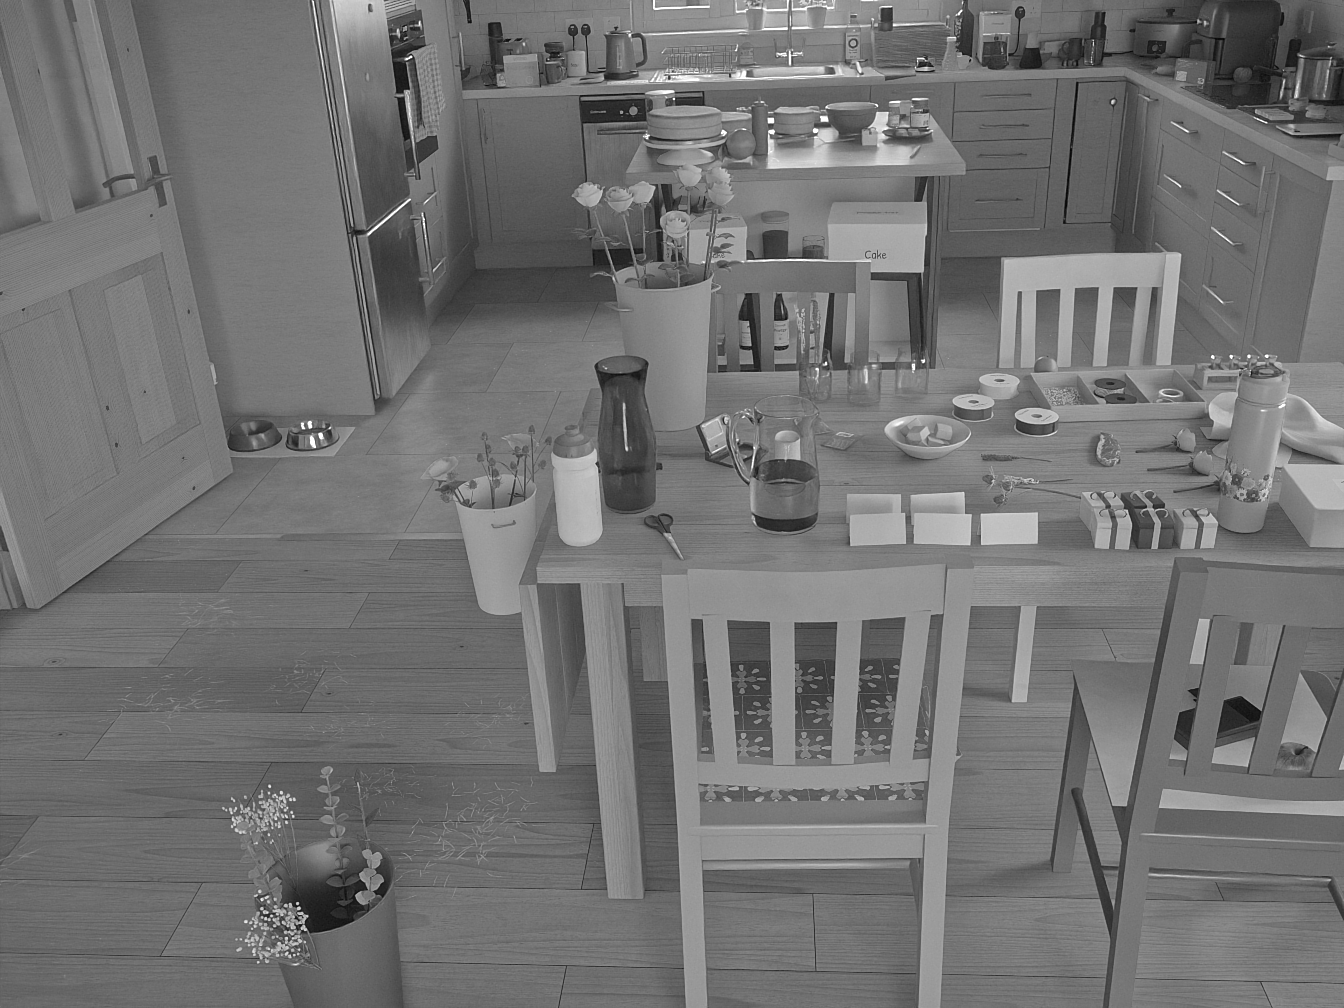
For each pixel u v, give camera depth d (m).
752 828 1.860
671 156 4.147
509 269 6.509
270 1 4.072
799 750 2.016
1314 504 1.928
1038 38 6.358
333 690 3.042
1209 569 1.572
